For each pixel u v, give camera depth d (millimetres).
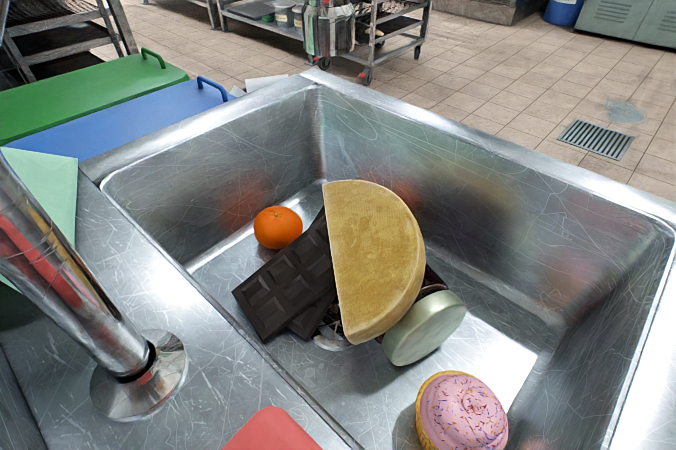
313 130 435
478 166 320
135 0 3990
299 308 323
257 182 405
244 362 179
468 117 2094
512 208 317
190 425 159
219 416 162
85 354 182
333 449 152
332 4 143
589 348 240
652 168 1733
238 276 375
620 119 2066
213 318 197
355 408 283
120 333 143
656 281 215
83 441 155
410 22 2552
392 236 268
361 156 413
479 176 324
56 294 116
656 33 2774
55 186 267
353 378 300
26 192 101
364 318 245
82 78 915
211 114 359
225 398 167
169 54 2829
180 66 2657
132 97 860
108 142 701
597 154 1820
